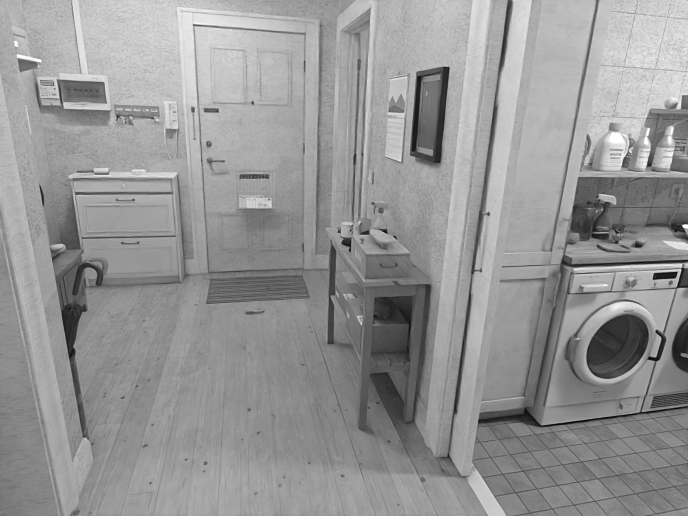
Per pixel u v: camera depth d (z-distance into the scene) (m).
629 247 2.172
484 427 2.237
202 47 3.554
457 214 1.738
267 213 4.072
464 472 1.913
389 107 2.513
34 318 1.439
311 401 2.379
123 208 3.560
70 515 1.672
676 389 2.378
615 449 2.124
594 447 2.132
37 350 1.457
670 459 2.076
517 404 2.238
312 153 3.984
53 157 3.557
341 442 2.096
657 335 2.223
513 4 1.452
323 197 4.146
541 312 2.092
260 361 2.731
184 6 3.440
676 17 2.326
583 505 1.809
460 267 1.751
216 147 3.807
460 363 1.913
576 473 1.971
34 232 1.489
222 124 3.761
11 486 1.531
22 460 1.511
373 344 2.175
